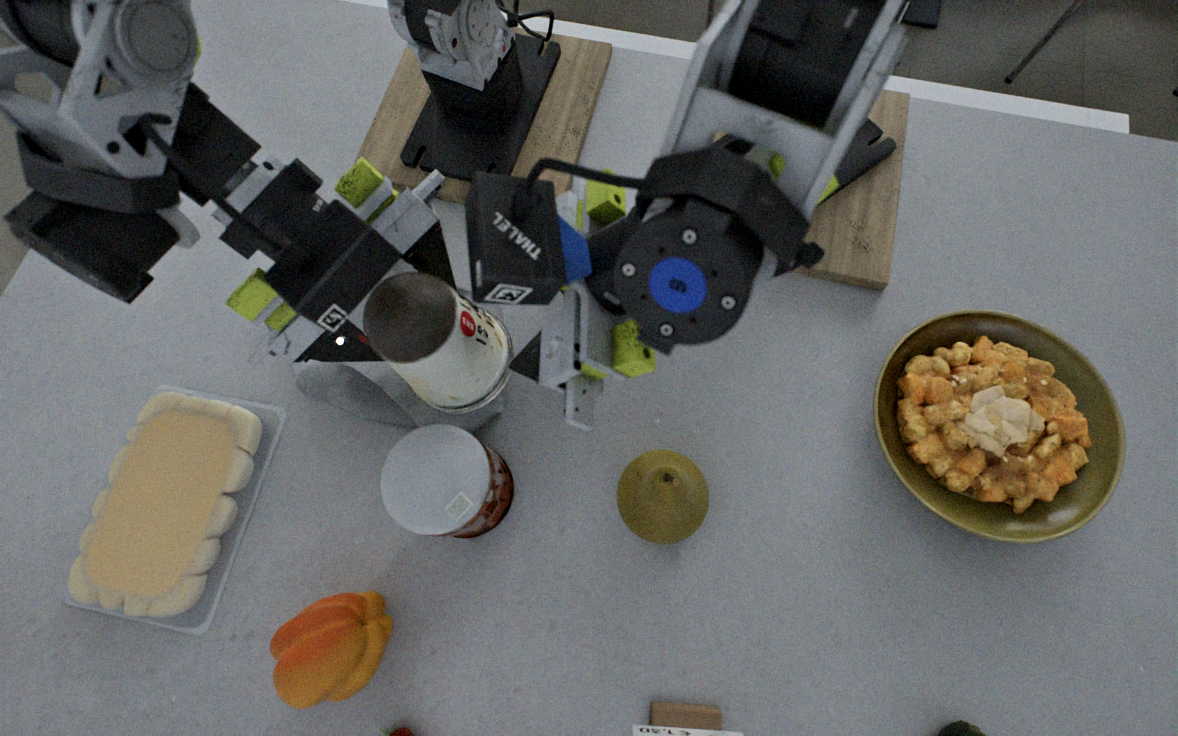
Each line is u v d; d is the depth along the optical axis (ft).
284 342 1.408
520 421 1.911
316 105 2.356
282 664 1.470
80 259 1.027
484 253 0.981
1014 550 1.730
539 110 2.235
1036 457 1.699
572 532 1.794
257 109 2.361
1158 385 1.868
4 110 0.995
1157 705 1.592
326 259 1.108
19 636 1.760
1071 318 1.950
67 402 1.992
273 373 1.997
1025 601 1.686
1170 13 5.873
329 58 2.431
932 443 1.721
